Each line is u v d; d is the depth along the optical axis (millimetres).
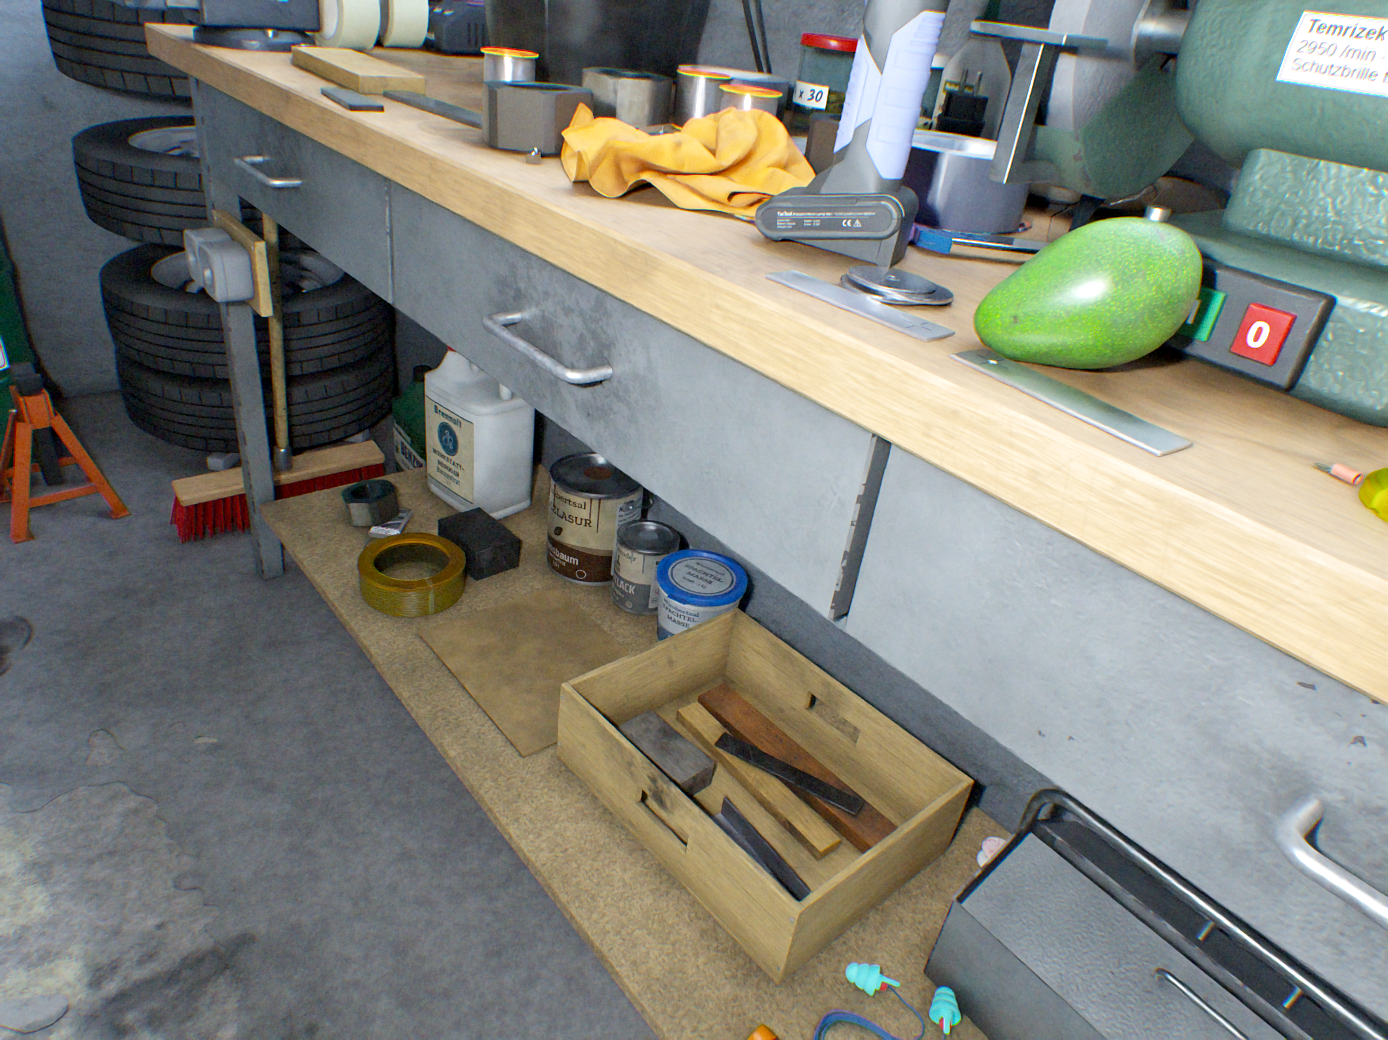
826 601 570
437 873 1228
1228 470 368
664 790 1035
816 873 1089
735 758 1209
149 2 1080
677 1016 928
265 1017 1041
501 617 1441
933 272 579
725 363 587
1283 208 460
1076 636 442
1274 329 425
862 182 559
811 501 559
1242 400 441
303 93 908
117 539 1781
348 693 1496
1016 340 433
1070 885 909
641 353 652
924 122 833
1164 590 403
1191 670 402
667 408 645
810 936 962
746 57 1259
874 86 532
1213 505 341
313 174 1042
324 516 1635
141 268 1953
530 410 1624
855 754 1214
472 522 1567
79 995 1040
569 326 714
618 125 790
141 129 1916
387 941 1136
